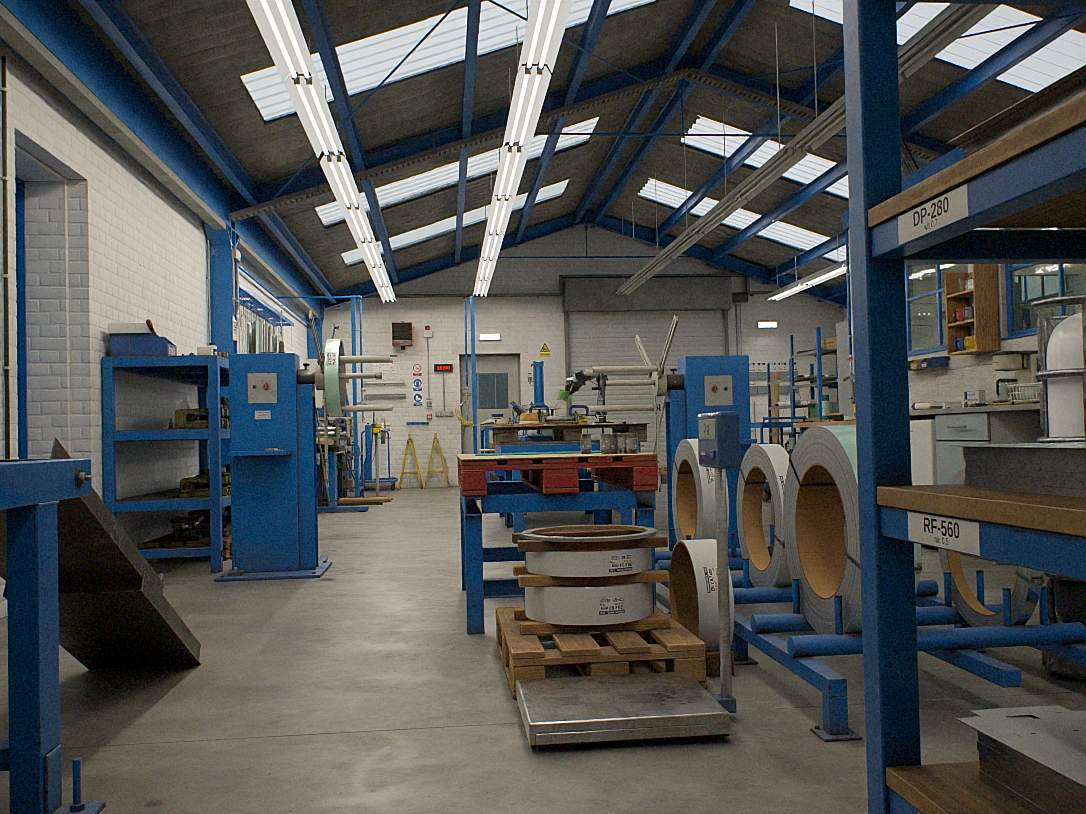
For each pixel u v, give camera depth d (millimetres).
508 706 2903
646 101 10301
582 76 8496
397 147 9155
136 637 3243
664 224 15248
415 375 15888
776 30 8182
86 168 5866
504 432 7785
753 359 16497
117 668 3522
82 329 5865
